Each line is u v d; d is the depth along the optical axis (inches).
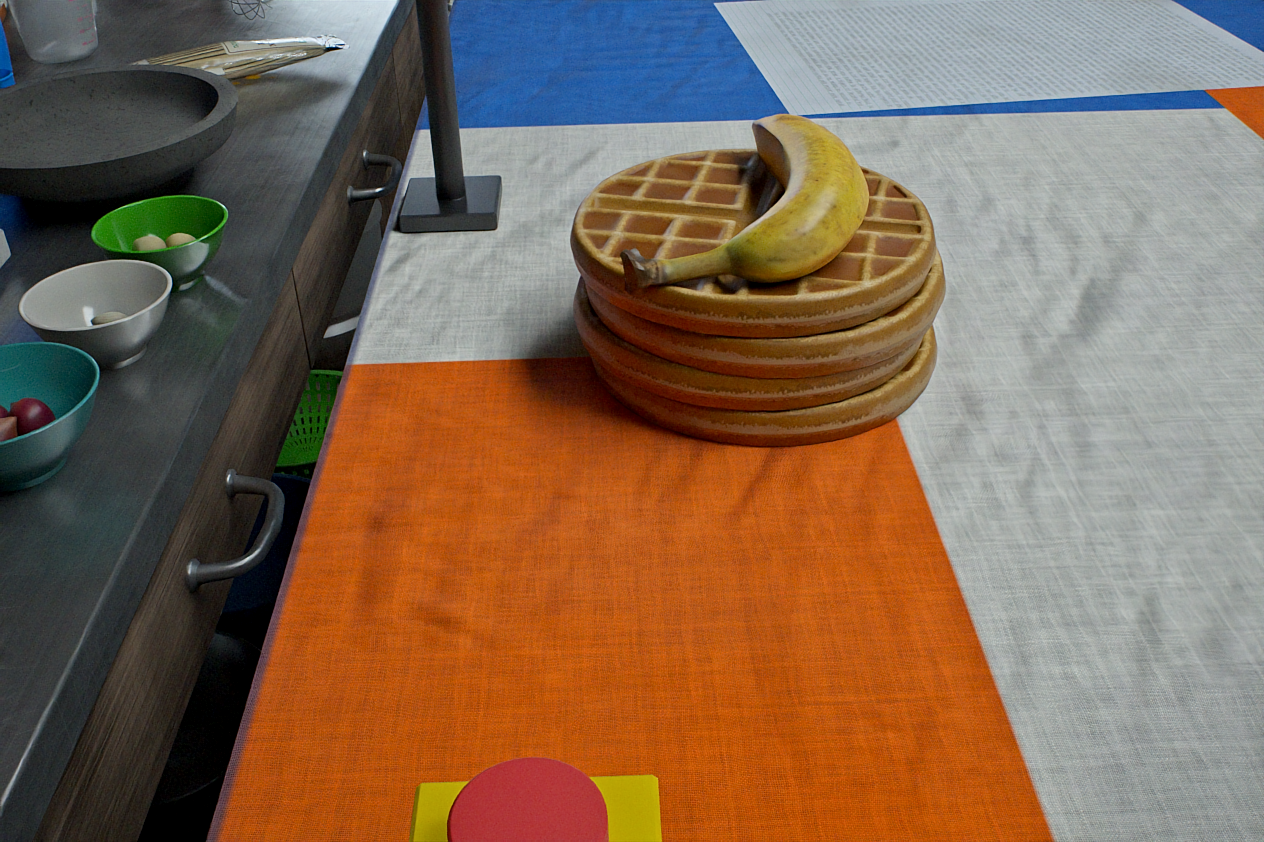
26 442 25.98
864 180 22.64
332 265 46.66
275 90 49.04
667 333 21.80
